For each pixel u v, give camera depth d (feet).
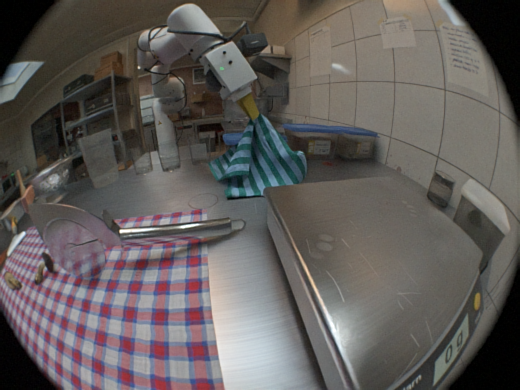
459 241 0.262
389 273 0.271
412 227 0.383
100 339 0.245
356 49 1.455
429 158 1.006
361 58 1.455
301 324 0.382
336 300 0.249
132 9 2.183
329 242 0.383
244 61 0.762
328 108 2.504
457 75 0.357
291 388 0.214
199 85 12.700
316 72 2.490
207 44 0.717
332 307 0.238
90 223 0.398
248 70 0.791
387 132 1.492
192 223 0.617
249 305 0.450
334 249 0.361
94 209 0.915
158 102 2.250
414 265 0.266
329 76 2.219
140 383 0.173
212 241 0.703
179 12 0.556
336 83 2.120
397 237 0.361
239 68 0.775
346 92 1.980
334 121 2.440
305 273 0.316
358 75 1.638
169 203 0.981
